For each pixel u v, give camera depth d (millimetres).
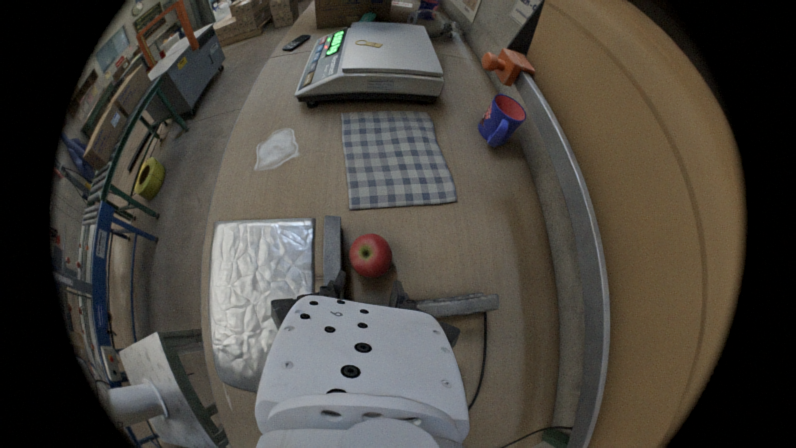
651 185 92
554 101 210
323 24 609
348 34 466
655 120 70
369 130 462
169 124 1338
